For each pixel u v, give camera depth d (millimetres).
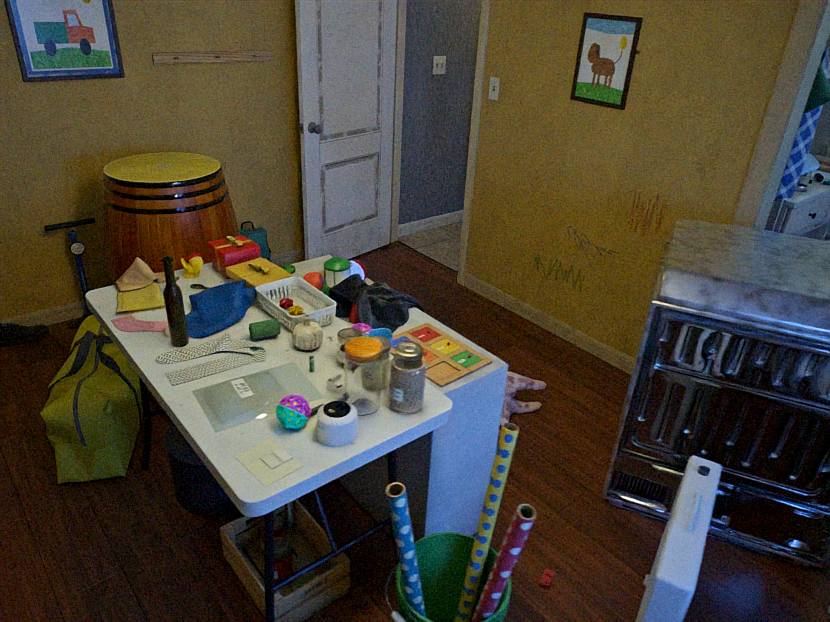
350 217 4142
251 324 1872
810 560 2131
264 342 1889
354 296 2040
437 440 1844
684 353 2012
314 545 2101
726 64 2452
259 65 3517
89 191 3210
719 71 2479
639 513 2357
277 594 1802
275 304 1947
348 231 4171
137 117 3216
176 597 1945
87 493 2302
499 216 3625
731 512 2186
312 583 1847
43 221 3128
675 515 1668
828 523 2059
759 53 2352
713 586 2085
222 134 3538
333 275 2147
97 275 3405
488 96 3440
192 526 2193
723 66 2463
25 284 3191
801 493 2046
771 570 2155
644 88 2738
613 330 3222
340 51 3599
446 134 4626
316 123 3644
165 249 2781
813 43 2211
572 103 3040
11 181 2971
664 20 2591
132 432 2464
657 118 2729
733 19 2389
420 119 4412
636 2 2661
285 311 1911
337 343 1906
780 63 2308
